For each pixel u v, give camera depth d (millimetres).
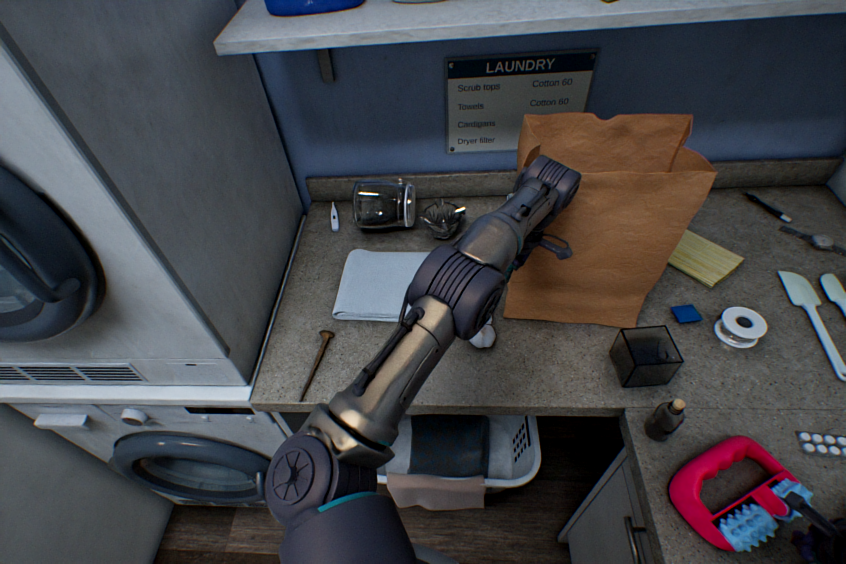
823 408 748
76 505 1218
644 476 703
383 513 390
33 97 439
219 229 782
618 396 791
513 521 1513
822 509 654
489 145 1077
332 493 397
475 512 1541
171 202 649
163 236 630
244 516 1596
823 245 958
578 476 1587
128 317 722
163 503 1582
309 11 723
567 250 639
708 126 1015
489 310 475
